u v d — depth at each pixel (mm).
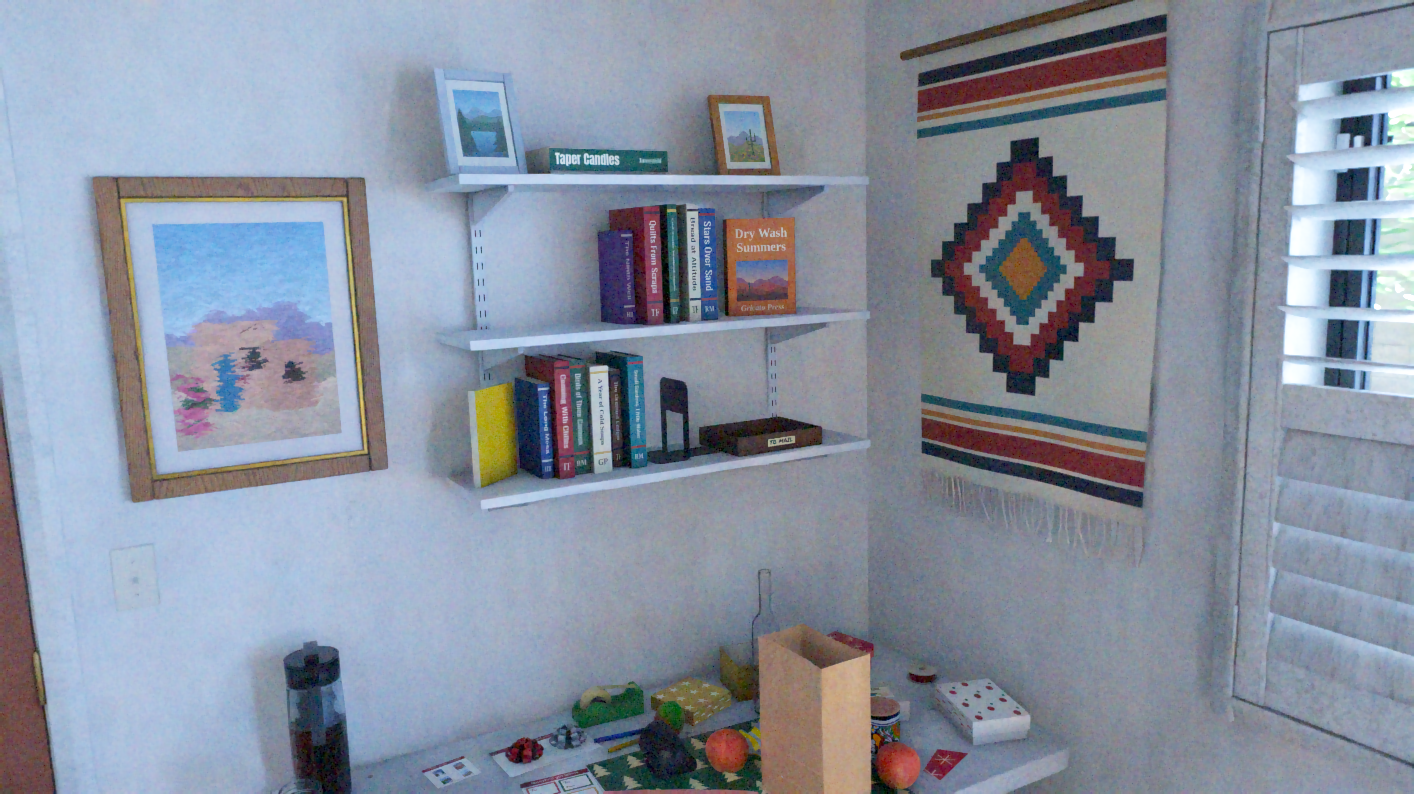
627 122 2133
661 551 2300
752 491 2405
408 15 1888
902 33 2295
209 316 1769
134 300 1703
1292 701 1611
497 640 2127
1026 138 1994
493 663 2128
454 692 2093
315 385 1870
